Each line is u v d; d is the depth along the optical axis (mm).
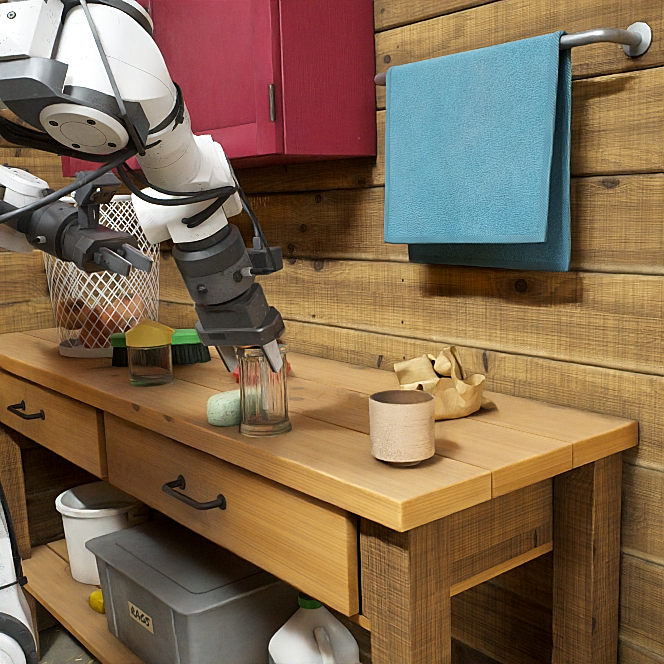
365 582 1010
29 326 2322
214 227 993
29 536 2382
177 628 1544
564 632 1232
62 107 710
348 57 1465
